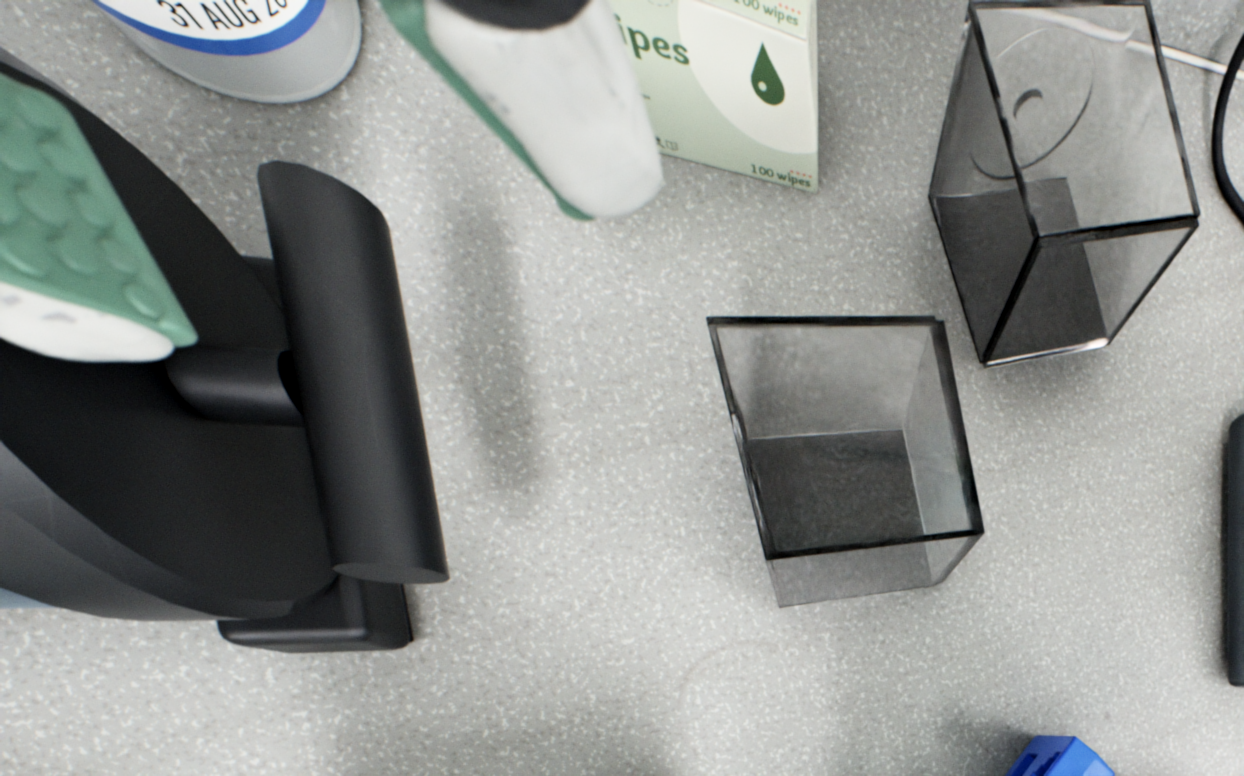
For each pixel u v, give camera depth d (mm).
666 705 252
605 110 54
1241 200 313
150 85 192
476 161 219
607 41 53
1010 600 296
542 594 235
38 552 124
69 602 139
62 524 123
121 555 132
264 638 189
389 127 210
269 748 213
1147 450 313
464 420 223
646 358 240
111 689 199
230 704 209
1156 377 312
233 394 148
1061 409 297
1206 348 320
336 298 150
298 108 203
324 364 150
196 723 206
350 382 152
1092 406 302
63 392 124
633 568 244
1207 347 320
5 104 56
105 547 130
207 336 157
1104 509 308
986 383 284
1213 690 337
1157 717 327
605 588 241
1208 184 313
